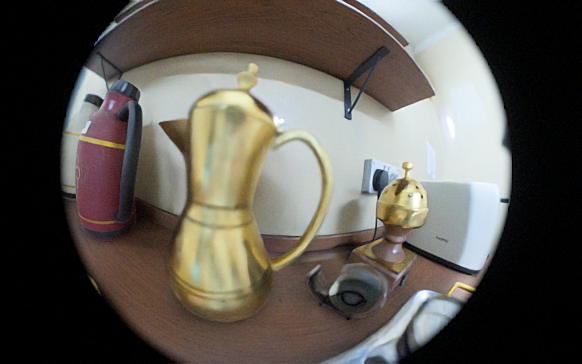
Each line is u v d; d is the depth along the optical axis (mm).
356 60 195
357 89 299
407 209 107
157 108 179
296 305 86
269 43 196
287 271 154
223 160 73
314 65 253
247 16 117
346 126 280
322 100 268
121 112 60
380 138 311
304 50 208
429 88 143
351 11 80
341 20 107
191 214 70
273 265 100
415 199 105
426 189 178
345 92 279
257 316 64
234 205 83
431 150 465
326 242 231
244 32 159
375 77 223
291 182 247
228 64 221
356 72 230
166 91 184
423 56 563
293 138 107
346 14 90
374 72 208
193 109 68
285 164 245
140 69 141
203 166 70
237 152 77
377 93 279
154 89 172
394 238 126
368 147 296
